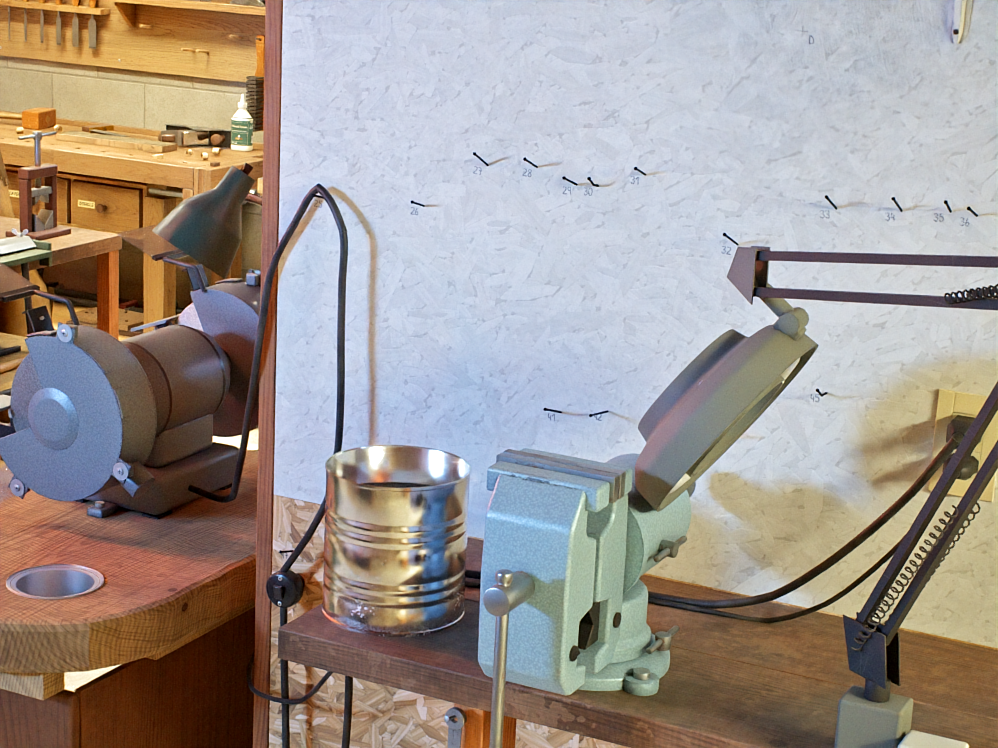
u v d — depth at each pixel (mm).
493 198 2322
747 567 2271
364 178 2395
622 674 2001
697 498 2281
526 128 2285
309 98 2408
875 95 2094
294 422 2514
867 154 2110
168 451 2863
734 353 1912
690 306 2237
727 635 2155
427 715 2513
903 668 2089
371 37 2352
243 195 2807
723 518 2272
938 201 2086
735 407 1879
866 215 2124
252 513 2877
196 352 2896
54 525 2786
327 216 2430
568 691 1911
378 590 2095
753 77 2150
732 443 2101
